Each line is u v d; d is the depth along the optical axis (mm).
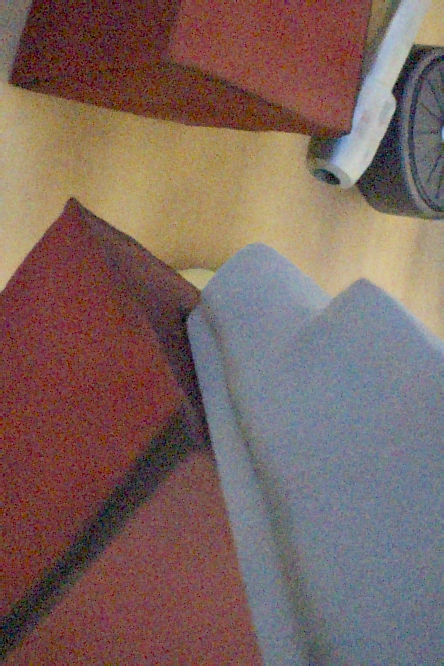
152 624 61
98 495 57
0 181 142
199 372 59
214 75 108
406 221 254
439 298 286
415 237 261
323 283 227
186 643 64
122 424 59
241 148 188
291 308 52
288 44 117
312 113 126
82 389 66
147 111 150
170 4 101
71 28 120
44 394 71
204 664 67
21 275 90
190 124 168
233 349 54
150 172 169
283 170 201
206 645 66
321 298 63
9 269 149
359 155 160
